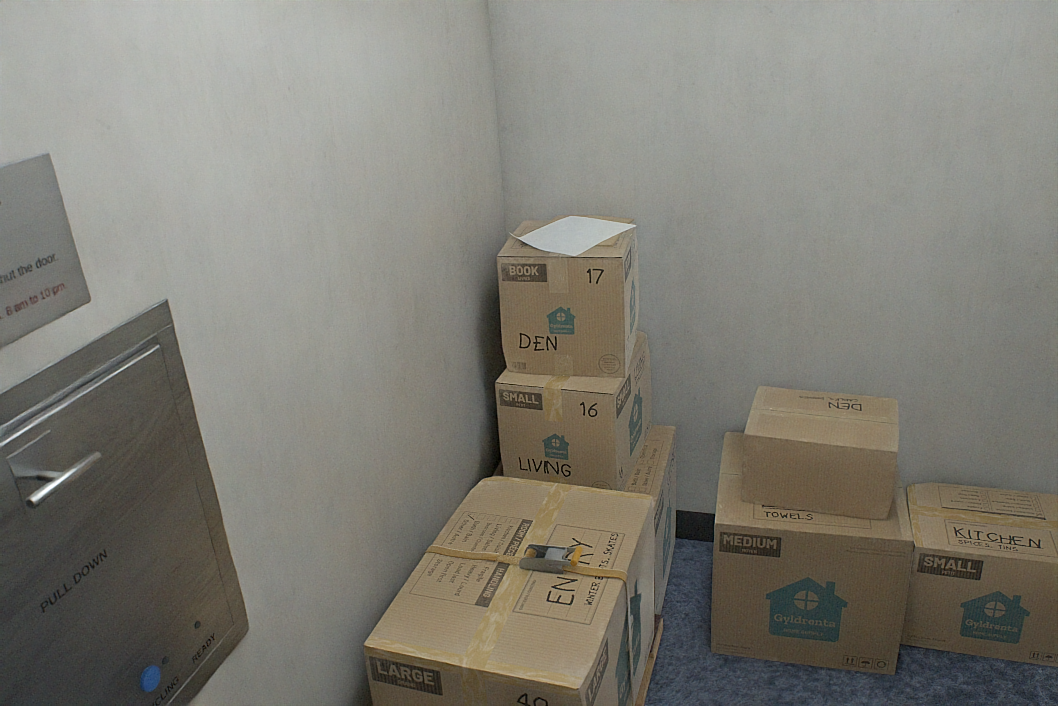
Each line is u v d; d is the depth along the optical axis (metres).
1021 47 1.987
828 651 2.234
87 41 1.021
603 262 2.090
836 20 2.073
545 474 2.297
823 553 2.118
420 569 1.840
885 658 2.201
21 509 0.946
